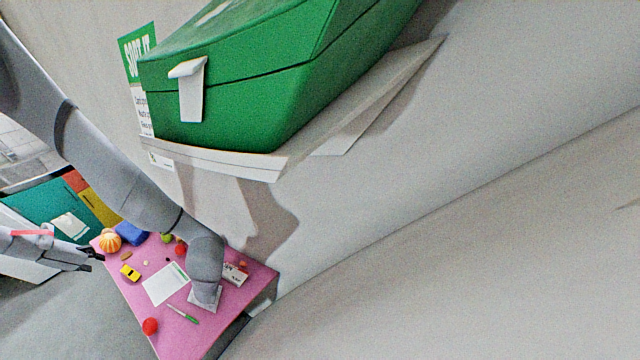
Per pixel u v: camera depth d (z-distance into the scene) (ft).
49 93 0.712
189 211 2.562
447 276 0.437
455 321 0.329
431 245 0.622
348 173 1.062
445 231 0.660
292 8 0.514
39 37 3.311
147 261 2.454
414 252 0.649
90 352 4.230
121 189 0.737
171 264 2.339
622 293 0.264
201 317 1.793
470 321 0.316
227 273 1.943
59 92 0.722
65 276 6.136
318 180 1.155
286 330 0.858
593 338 0.240
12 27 4.096
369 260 0.885
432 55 0.806
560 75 0.746
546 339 0.255
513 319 0.290
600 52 0.716
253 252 2.012
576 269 0.312
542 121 0.788
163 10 1.370
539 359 0.243
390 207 1.059
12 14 3.685
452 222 0.697
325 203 1.206
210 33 0.687
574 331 0.251
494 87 0.788
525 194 0.589
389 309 0.448
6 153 5.055
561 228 0.397
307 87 0.577
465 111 0.827
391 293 0.502
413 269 0.547
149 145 1.167
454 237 0.584
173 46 0.816
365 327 0.445
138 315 1.991
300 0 0.503
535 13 0.722
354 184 1.075
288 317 1.034
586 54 0.723
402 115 0.888
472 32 0.765
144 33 1.565
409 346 0.335
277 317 1.301
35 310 5.497
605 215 0.376
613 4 0.689
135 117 2.263
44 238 1.308
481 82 0.792
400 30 0.758
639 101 0.732
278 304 1.860
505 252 0.411
